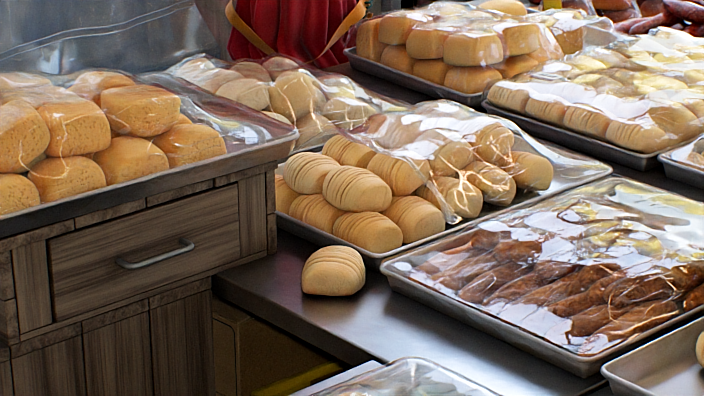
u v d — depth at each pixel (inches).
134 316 90.72
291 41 135.17
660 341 82.12
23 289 85.06
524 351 84.38
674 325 85.02
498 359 83.55
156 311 91.70
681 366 82.40
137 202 88.42
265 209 95.19
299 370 117.98
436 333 86.44
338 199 96.84
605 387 80.62
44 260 85.45
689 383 80.69
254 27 132.34
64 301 86.86
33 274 85.23
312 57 137.89
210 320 94.70
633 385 77.55
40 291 85.84
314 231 96.25
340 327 87.22
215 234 92.82
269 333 114.58
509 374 81.99
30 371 86.88
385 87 127.38
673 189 106.07
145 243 89.51
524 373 82.08
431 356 83.93
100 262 87.76
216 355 114.80
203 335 94.66
